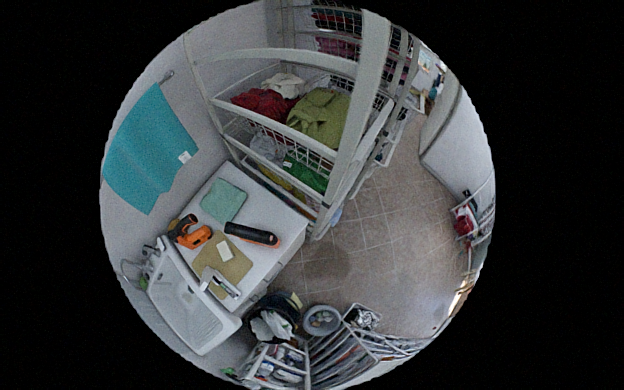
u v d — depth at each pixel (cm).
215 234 64.2
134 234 40.5
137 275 42.2
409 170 175.0
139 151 26.8
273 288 128.4
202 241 61.1
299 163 59.6
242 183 74.6
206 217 68.0
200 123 53.1
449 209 148.6
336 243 144.1
